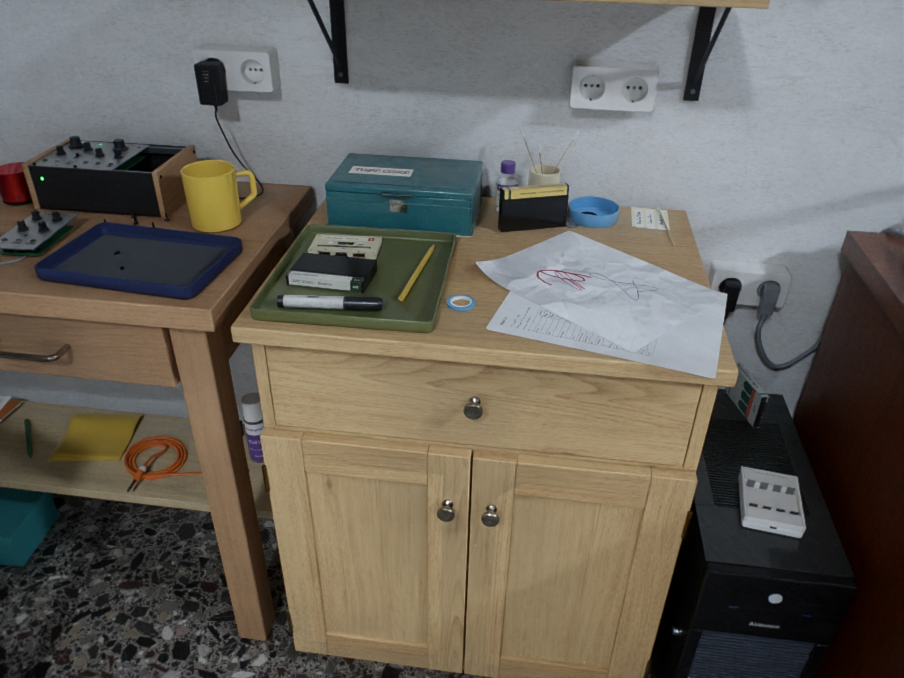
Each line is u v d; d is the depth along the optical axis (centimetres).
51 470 149.2
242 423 169.3
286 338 92.3
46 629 141.1
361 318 91.5
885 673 98.0
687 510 100.2
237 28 121.6
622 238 116.1
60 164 119.3
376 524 111.5
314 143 130.5
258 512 141.0
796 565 102.3
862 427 111.2
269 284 99.2
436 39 118.2
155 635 140.4
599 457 99.6
